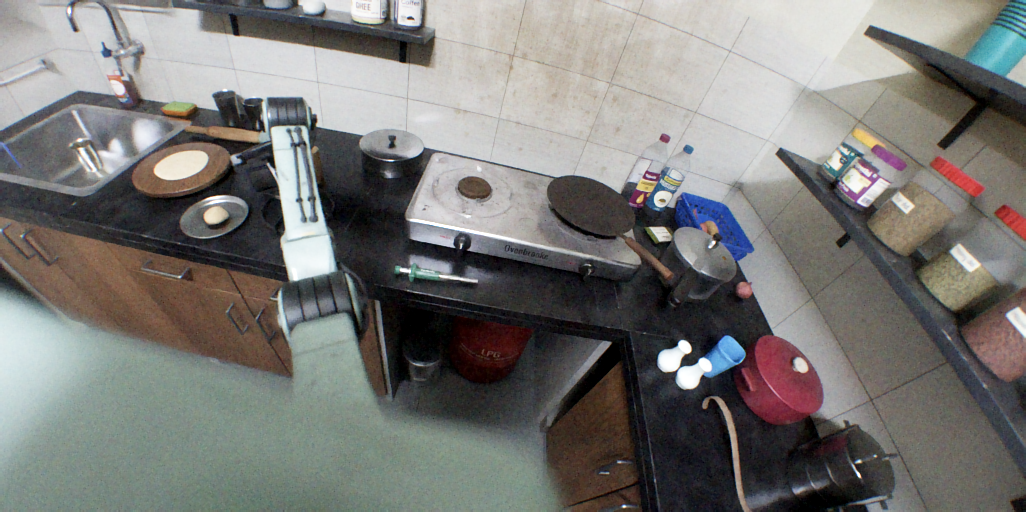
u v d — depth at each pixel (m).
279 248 0.730
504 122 1.078
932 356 0.531
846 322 0.726
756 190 1.109
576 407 1.099
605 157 1.150
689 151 1.020
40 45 0.780
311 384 0.275
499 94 1.011
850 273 0.737
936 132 0.569
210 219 0.707
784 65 0.871
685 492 0.579
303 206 0.457
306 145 0.483
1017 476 0.359
